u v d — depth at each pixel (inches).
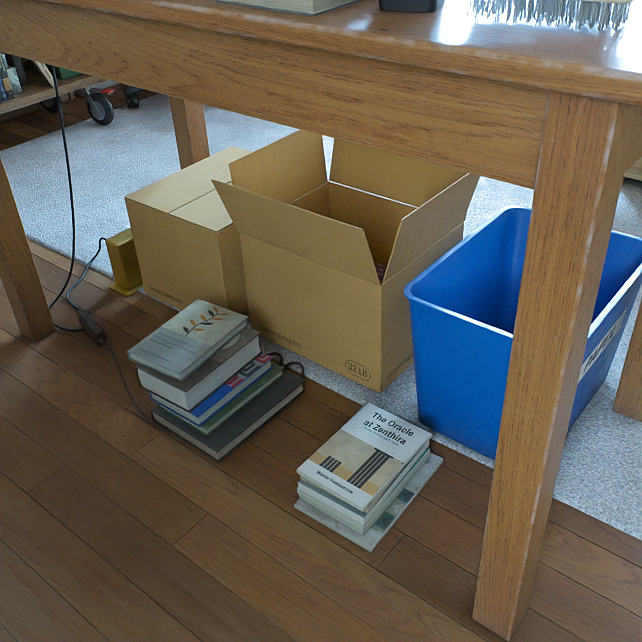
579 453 50.41
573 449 50.75
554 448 31.56
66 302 69.56
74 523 47.43
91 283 72.27
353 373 57.37
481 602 39.24
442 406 50.45
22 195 89.83
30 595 43.10
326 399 56.48
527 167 25.31
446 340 46.51
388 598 41.97
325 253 51.55
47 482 50.50
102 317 67.19
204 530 46.52
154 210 61.98
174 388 50.98
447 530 45.75
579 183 24.02
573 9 24.56
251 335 55.20
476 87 25.09
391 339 54.72
